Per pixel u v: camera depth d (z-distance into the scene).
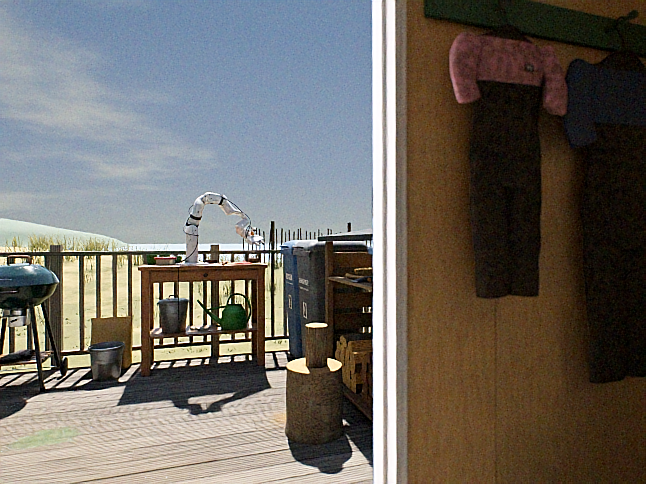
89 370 3.373
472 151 1.022
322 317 3.088
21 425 2.355
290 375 2.190
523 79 1.044
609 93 1.135
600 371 1.131
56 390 2.913
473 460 1.100
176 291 3.719
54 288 3.075
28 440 2.169
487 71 1.011
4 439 2.184
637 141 1.173
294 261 3.547
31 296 2.889
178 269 3.237
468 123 1.093
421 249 1.050
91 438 2.197
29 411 2.552
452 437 1.080
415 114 1.044
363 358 2.486
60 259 3.486
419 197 1.048
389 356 1.044
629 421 1.276
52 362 3.405
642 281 1.194
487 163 1.015
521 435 1.149
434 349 1.063
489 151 1.023
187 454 2.022
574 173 1.205
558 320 1.188
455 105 1.080
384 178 1.057
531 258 1.065
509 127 1.037
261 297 3.480
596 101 1.124
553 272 1.182
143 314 3.200
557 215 1.186
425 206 1.054
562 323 1.193
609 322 1.140
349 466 1.912
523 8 1.124
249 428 2.305
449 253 1.076
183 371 3.336
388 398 1.051
